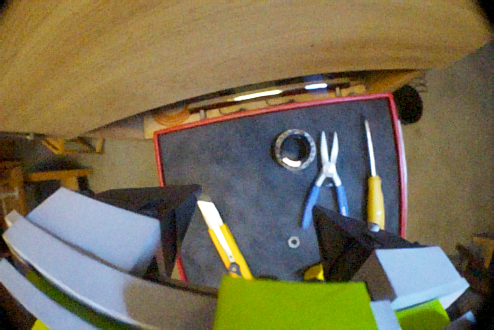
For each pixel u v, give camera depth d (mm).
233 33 269
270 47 325
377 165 307
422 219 1088
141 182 1474
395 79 612
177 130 371
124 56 262
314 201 317
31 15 97
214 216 348
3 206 913
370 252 56
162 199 78
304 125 330
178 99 527
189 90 478
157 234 54
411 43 281
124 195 70
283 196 339
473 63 899
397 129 289
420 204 1093
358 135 313
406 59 360
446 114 1025
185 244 374
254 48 324
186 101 1061
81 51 206
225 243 347
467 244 960
